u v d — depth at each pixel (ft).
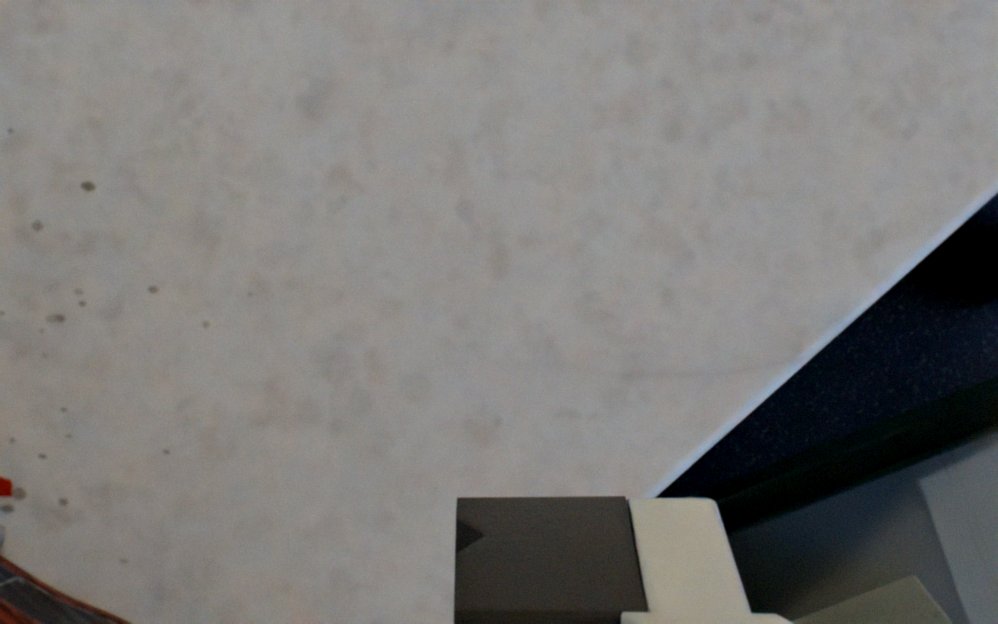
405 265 0.815
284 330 0.817
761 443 3.670
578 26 0.799
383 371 0.824
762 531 2.941
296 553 0.838
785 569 2.956
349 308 0.817
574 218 0.816
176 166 0.799
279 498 0.833
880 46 0.810
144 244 0.805
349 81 0.797
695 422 0.839
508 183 0.811
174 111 0.794
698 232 0.821
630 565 0.312
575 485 0.841
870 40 0.809
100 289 0.807
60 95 0.789
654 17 0.801
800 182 0.820
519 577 0.307
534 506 0.336
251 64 0.792
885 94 0.815
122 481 0.826
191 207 0.803
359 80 0.797
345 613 0.846
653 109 0.809
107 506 0.828
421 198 0.809
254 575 0.839
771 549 2.948
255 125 0.798
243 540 0.835
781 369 0.837
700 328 0.830
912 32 0.810
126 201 0.801
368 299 0.817
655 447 0.840
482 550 0.317
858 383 3.659
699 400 0.837
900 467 2.938
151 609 0.839
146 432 0.822
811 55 0.809
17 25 0.782
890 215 0.826
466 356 0.825
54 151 0.794
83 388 0.816
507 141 0.807
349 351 0.821
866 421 3.676
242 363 0.819
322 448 0.829
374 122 0.801
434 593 0.847
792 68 0.809
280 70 0.794
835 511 2.943
